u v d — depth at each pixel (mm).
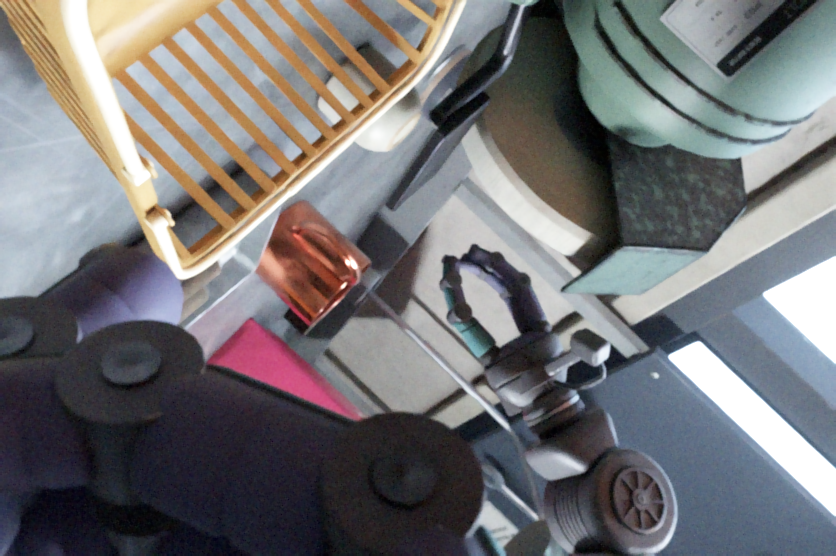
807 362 922
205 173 407
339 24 398
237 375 52
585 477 394
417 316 1363
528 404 420
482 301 1214
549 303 1115
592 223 410
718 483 1008
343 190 778
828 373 929
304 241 620
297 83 416
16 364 50
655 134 361
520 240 976
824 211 729
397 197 410
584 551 403
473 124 417
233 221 242
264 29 260
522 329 451
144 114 299
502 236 992
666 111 345
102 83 108
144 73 275
